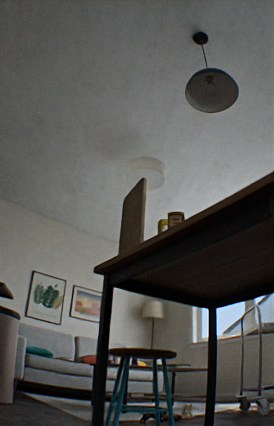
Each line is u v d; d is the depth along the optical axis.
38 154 3.255
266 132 2.796
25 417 1.179
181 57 2.205
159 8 1.850
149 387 3.241
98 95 2.569
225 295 1.436
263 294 1.268
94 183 3.660
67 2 1.803
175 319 4.405
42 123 2.864
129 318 4.510
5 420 1.012
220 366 3.390
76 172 3.498
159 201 3.911
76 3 1.816
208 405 1.199
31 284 3.816
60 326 3.814
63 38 2.080
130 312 4.568
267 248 0.974
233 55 2.136
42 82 2.446
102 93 2.550
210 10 1.823
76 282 4.254
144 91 2.515
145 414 1.533
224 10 1.806
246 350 3.206
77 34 2.053
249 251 0.996
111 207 4.090
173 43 2.102
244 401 1.910
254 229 0.867
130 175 3.150
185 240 0.915
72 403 2.234
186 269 1.149
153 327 4.371
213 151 3.088
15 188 3.830
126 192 3.783
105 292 1.163
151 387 3.256
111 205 4.049
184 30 1.996
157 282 1.291
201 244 0.853
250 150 3.030
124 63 2.283
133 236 1.256
